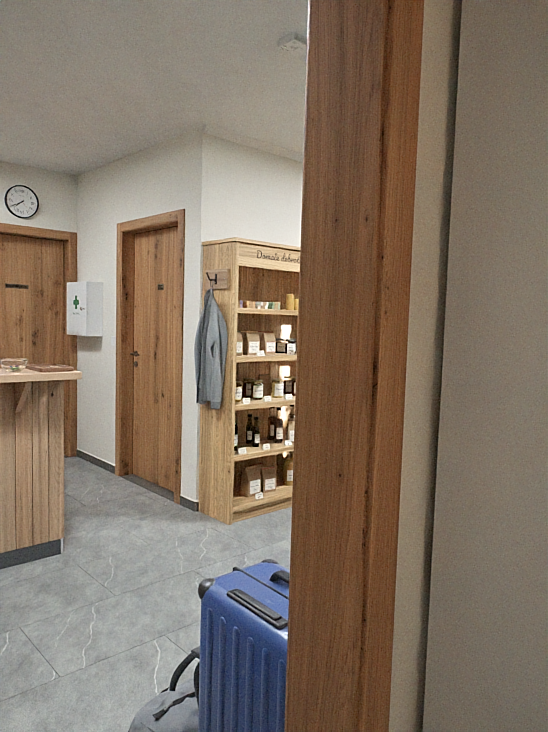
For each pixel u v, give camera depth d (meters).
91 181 5.061
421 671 0.877
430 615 0.841
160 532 3.608
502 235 0.741
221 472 3.810
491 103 0.746
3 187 4.861
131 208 4.547
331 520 0.777
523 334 0.725
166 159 4.143
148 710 1.650
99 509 4.000
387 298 0.718
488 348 0.760
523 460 0.730
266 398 3.958
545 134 0.697
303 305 0.803
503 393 0.747
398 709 0.841
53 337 5.363
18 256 5.093
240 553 3.322
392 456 0.753
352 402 0.743
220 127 3.826
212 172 3.882
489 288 0.756
